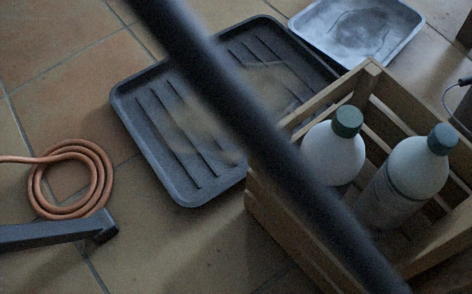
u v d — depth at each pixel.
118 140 0.711
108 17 0.890
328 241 0.115
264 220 0.587
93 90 0.772
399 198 0.473
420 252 0.428
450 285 0.345
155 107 0.745
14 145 0.701
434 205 0.585
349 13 0.905
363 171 0.672
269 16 0.848
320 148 0.446
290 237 0.546
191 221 0.634
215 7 0.907
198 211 0.643
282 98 0.761
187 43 0.082
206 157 0.687
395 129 0.572
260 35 0.851
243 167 0.682
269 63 0.801
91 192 0.643
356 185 0.666
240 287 0.579
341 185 0.468
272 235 0.598
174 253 0.605
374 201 0.529
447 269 0.414
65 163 0.684
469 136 0.556
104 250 0.603
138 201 0.650
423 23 0.855
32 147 0.700
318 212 0.109
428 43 0.868
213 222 0.634
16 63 0.815
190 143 0.705
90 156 0.680
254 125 0.096
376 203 0.525
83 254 0.599
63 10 0.909
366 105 0.599
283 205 0.495
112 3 0.918
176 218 0.636
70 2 0.926
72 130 0.721
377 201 0.521
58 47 0.839
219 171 0.677
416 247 0.490
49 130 0.720
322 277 0.521
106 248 0.605
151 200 0.652
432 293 0.377
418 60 0.836
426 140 0.421
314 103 0.491
